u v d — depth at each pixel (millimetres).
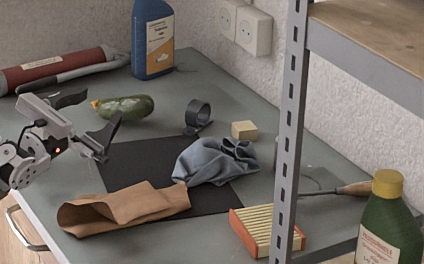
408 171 1587
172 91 1978
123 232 1493
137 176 1649
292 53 1096
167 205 1527
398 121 1583
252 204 1581
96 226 1474
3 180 1301
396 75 937
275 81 1915
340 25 1028
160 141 1769
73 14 2235
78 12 2239
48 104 1392
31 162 1303
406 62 940
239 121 1861
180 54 2161
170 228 1508
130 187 1581
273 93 1932
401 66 931
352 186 1592
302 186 1640
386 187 1132
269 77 1933
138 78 2023
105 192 1602
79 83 2001
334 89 1734
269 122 1861
